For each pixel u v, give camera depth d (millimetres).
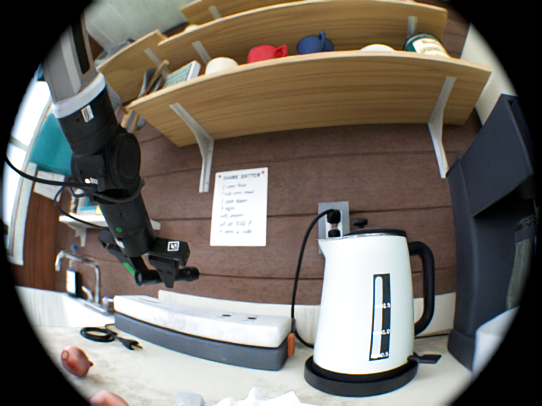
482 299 224
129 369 241
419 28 472
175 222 687
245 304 551
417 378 220
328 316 294
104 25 905
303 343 458
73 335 277
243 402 198
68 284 693
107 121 174
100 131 170
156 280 351
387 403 179
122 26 970
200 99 535
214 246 633
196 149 736
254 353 337
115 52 712
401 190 540
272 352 331
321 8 488
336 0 454
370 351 237
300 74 453
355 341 250
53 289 811
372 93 486
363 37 570
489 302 217
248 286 581
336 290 297
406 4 403
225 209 651
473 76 336
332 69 430
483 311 218
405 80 423
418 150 550
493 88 335
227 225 638
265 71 449
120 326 409
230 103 555
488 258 237
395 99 492
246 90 509
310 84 482
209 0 651
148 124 849
